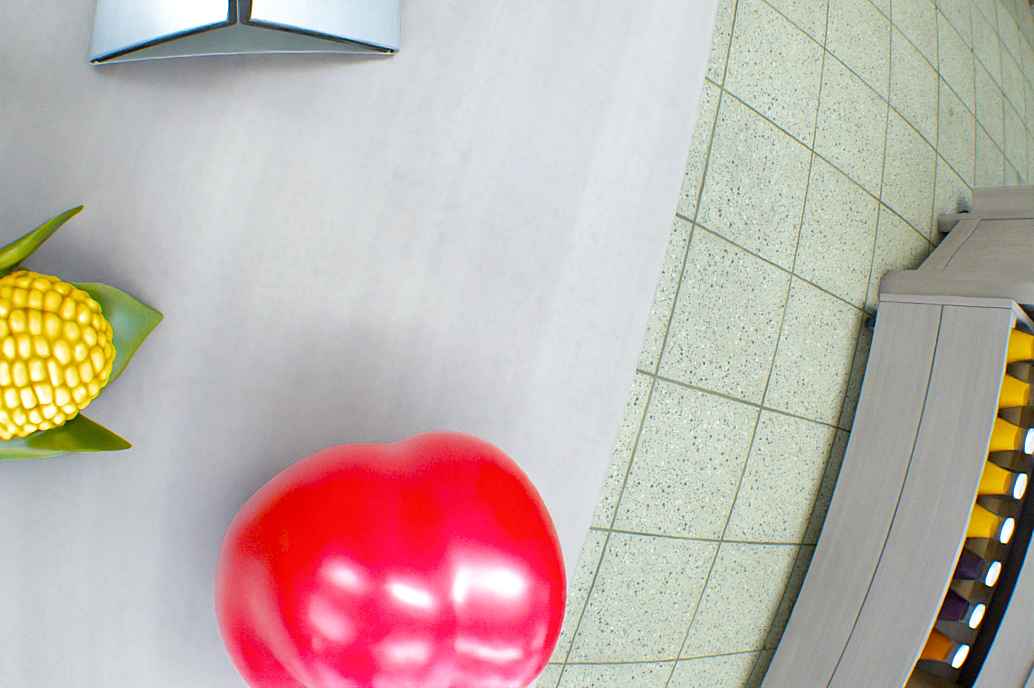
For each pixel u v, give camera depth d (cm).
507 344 20.0
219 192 16.0
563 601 12.4
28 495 13.7
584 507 21.6
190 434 16.0
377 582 10.4
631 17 21.3
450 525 11.8
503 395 20.0
